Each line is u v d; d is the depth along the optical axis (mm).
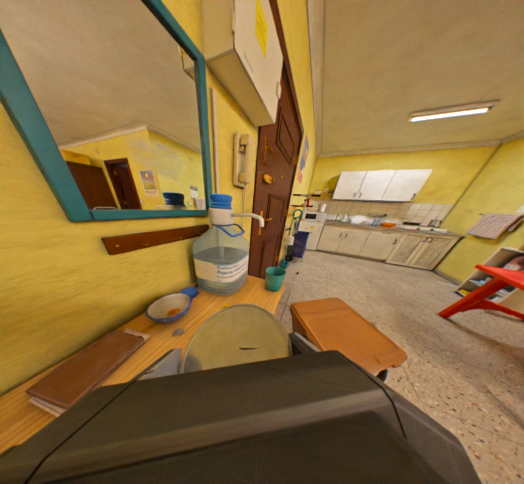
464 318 1276
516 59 935
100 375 220
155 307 352
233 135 499
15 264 190
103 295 288
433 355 918
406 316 1255
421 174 2114
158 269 382
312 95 1270
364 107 1448
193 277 518
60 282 231
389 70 1058
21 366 219
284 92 764
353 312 781
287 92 800
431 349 958
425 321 1210
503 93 1189
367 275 2024
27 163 178
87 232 242
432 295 1616
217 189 489
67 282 238
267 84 448
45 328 230
